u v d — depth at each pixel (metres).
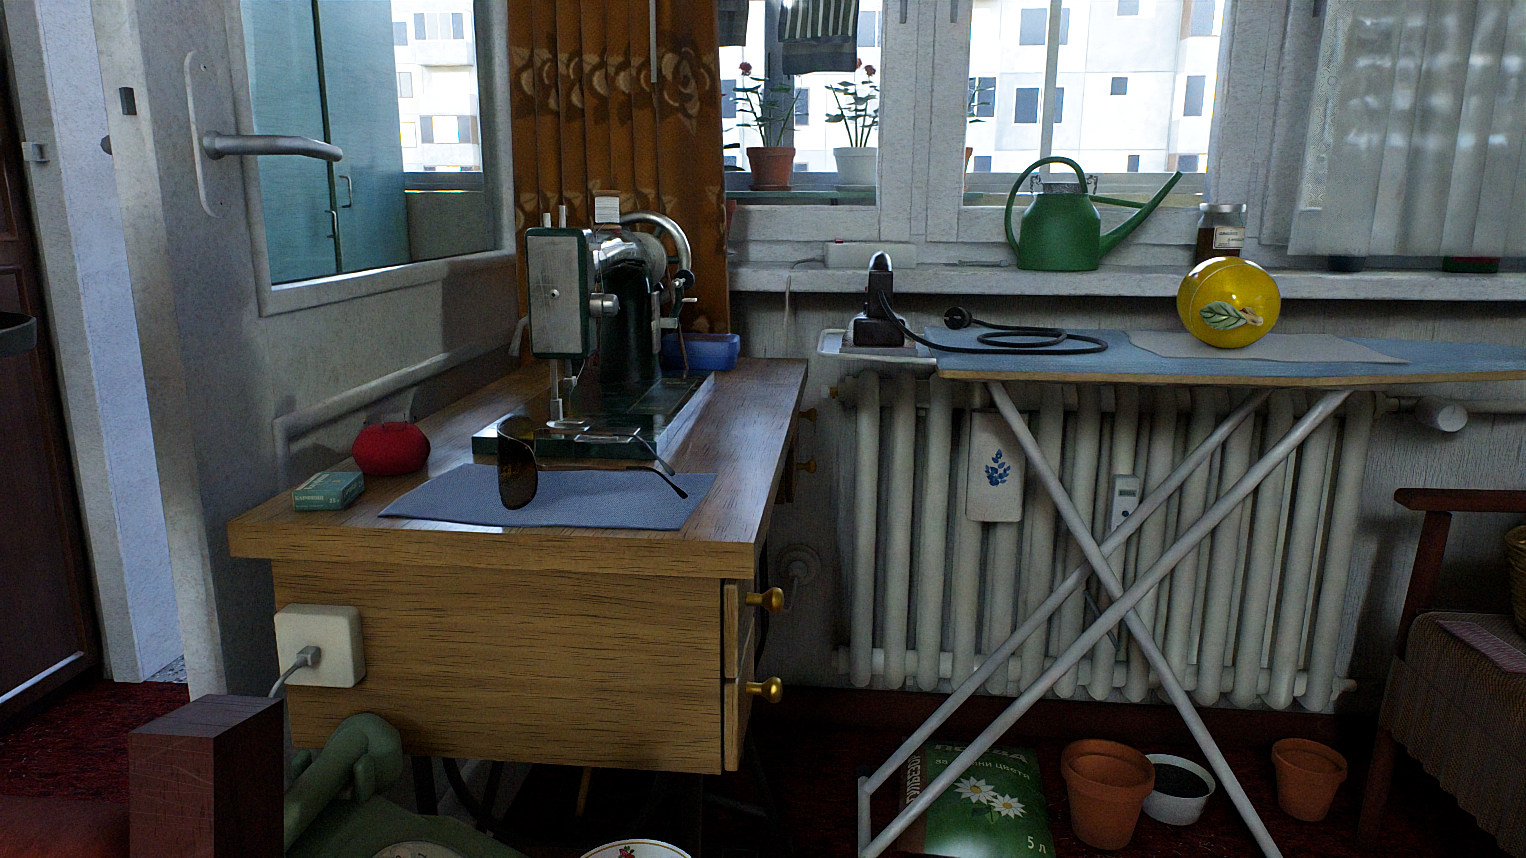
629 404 1.065
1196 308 1.284
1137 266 1.691
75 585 1.955
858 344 1.298
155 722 0.268
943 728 1.879
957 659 1.720
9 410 1.798
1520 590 1.286
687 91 1.455
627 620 0.726
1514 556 1.283
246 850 0.274
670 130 1.442
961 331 1.473
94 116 1.883
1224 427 1.450
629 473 0.864
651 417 1.004
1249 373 1.206
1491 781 1.209
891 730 1.878
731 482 0.843
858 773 1.703
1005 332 1.420
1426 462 1.686
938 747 1.738
